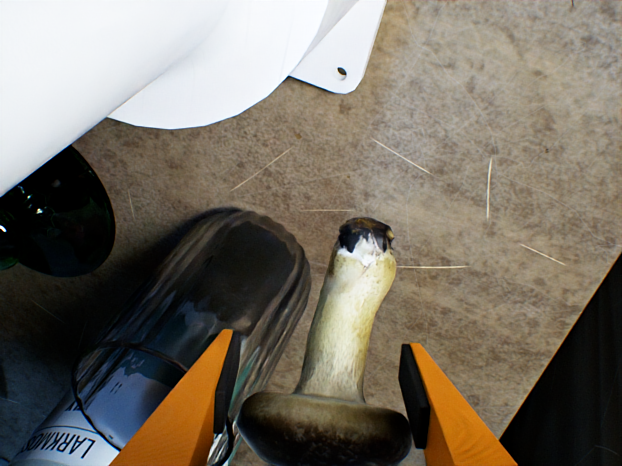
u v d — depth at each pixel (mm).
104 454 294
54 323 419
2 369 464
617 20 231
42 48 111
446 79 261
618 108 246
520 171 270
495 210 282
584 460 405
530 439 527
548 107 254
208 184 324
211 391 139
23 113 112
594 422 413
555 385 518
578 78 245
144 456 114
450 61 257
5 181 121
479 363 326
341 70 273
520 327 308
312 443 147
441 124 271
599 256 278
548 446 479
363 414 148
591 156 258
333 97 280
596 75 242
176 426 124
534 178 270
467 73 257
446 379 152
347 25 257
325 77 271
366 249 162
